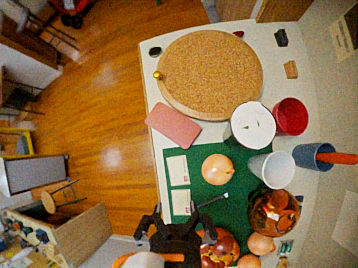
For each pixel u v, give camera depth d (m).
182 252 0.133
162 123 0.333
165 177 0.379
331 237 0.182
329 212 0.198
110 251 1.294
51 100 1.574
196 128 0.313
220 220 0.353
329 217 0.197
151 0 0.871
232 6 0.509
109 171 1.458
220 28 0.236
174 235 0.187
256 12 0.283
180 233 0.179
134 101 1.213
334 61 0.126
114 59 1.169
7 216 1.388
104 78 1.252
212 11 0.759
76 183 1.679
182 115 0.316
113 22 1.055
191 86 0.276
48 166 1.324
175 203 0.381
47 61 1.144
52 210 1.227
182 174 0.358
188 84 0.277
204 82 0.265
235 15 0.531
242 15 0.468
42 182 1.252
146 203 1.398
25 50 0.841
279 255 0.312
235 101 0.254
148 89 0.340
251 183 0.308
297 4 0.122
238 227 0.340
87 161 1.534
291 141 0.253
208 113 0.280
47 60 1.141
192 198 0.365
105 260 1.146
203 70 0.258
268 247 0.254
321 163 0.196
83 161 1.556
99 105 1.336
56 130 1.631
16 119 2.071
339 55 0.112
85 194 1.659
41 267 0.918
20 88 1.344
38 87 1.522
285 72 0.216
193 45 0.247
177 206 0.381
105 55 1.186
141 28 0.999
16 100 1.489
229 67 0.238
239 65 0.229
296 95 0.221
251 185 0.309
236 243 0.315
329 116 0.178
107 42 1.140
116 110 1.288
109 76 1.230
